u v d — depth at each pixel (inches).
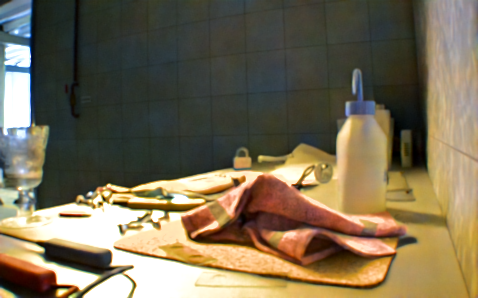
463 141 12.55
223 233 16.56
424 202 23.37
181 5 79.18
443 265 12.41
